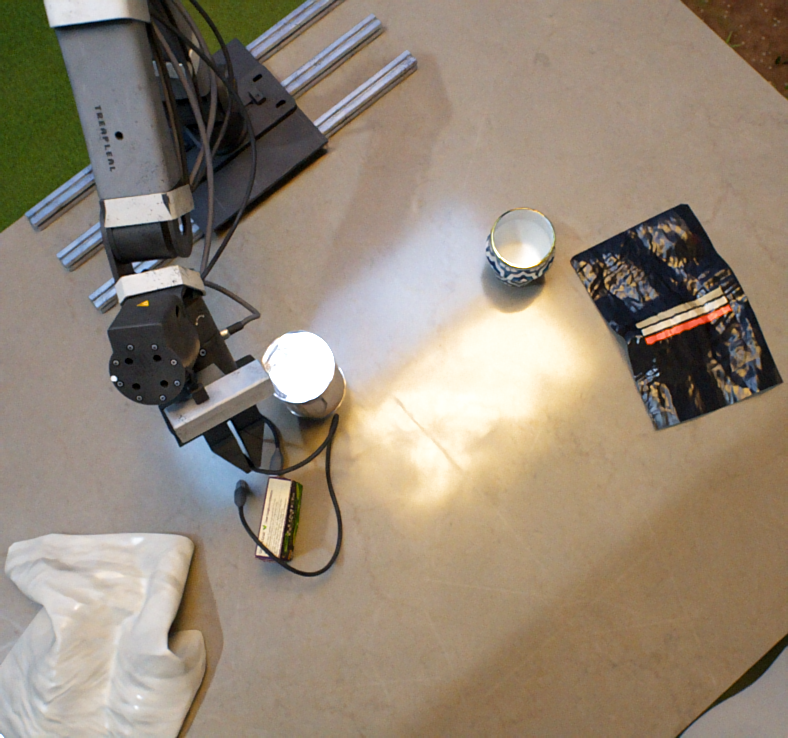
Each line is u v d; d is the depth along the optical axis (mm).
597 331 942
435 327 953
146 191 644
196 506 921
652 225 962
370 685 870
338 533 901
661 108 999
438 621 881
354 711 865
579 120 1001
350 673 874
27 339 975
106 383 958
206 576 904
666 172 980
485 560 892
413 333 953
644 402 921
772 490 893
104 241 665
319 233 986
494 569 890
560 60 1020
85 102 618
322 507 914
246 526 846
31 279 992
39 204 991
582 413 922
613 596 877
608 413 921
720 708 836
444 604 884
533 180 987
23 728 842
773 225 959
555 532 895
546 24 1032
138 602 870
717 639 862
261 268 980
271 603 894
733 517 889
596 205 976
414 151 1003
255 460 811
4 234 1007
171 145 664
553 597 880
